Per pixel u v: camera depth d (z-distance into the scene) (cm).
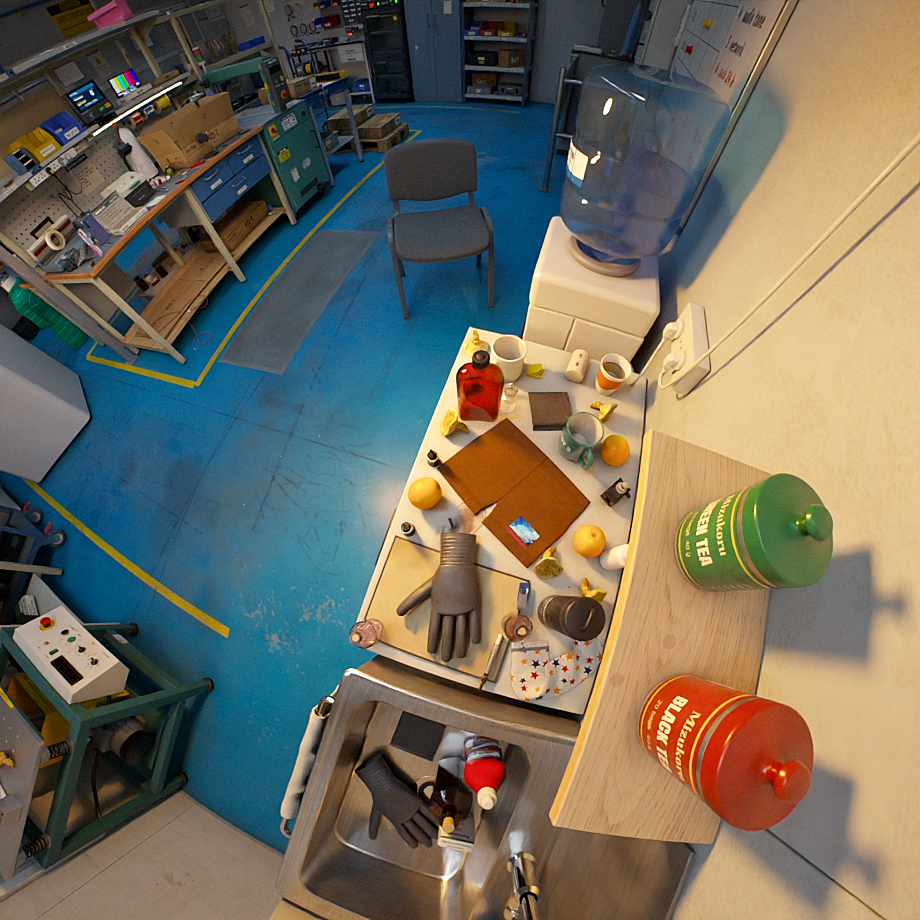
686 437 53.7
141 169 132.4
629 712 23.4
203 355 188.0
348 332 184.8
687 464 30.5
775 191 31.9
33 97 74.5
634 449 73.6
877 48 13.3
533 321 81.8
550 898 33.1
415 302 190.4
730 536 20.2
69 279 114.2
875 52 13.6
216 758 111.7
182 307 181.8
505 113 317.7
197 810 98.8
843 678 15.3
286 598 137.4
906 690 11.0
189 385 180.3
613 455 67.6
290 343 184.6
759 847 14.7
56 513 155.2
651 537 28.3
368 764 59.2
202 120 126.6
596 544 60.5
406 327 183.7
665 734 18.7
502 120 306.6
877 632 14.1
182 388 180.0
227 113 138.0
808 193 25.5
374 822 52.1
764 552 17.1
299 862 40.2
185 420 171.5
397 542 68.5
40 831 50.1
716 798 12.5
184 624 133.1
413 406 166.0
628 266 66.0
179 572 141.7
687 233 65.2
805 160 25.4
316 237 222.5
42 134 78.4
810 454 24.9
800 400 27.2
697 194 58.4
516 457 73.4
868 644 14.5
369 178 255.2
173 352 174.7
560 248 71.2
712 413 46.2
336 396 170.2
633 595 26.8
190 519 150.9
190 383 180.7
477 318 184.0
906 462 14.8
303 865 40.8
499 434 75.4
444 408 78.6
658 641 25.3
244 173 163.9
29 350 145.0
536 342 88.8
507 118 309.6
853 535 18.3
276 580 140.2
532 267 198.8
